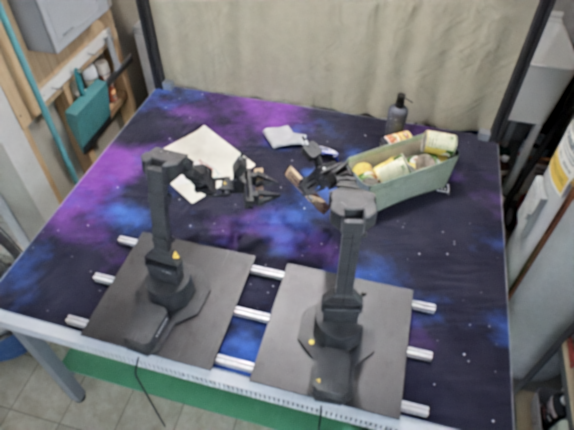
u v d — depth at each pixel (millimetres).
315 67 1901
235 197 1661
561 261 1496
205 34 1917
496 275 1440
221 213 1608
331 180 1335
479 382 1210
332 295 1137
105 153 1818
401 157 1535
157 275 1278
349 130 1925
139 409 1904
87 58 1908
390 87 1877
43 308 1350
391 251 1502
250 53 1931
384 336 1271
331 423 1648
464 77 1762
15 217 1879
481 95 1804
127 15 2310
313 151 1356
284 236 1541
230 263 1433
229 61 1989
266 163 1784
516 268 1703
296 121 1964
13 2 1469
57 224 1569
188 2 1839
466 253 1498
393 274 1441
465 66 1731
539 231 1547
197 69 2055
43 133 1877
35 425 1853
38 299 1371
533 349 1812
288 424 1645
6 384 1965
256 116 1986
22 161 1672
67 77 1808
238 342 1285
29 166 1712
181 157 1124
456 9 1601
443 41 1690
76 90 2008
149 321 1236
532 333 1758
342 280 1100
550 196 1475
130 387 1729
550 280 1566
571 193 1329
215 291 1365
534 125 2382
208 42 1939
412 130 1928
